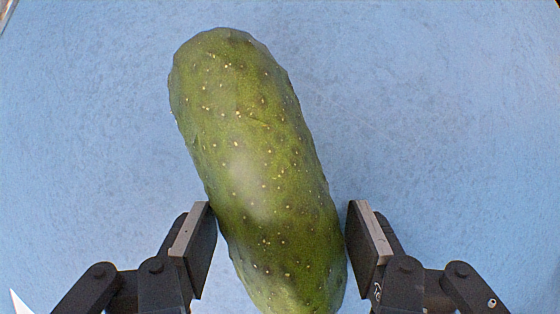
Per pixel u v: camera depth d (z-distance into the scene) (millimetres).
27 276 145
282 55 126
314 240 89
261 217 85
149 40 127
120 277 68
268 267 87
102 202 135
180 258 77
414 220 132
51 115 132
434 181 130
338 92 127
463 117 126
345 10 123
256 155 83
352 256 100
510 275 134
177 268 76
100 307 55
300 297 89
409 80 126
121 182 134
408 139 128
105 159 133
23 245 142
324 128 129
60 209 137
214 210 102
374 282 77
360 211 98
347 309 137
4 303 154
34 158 135
